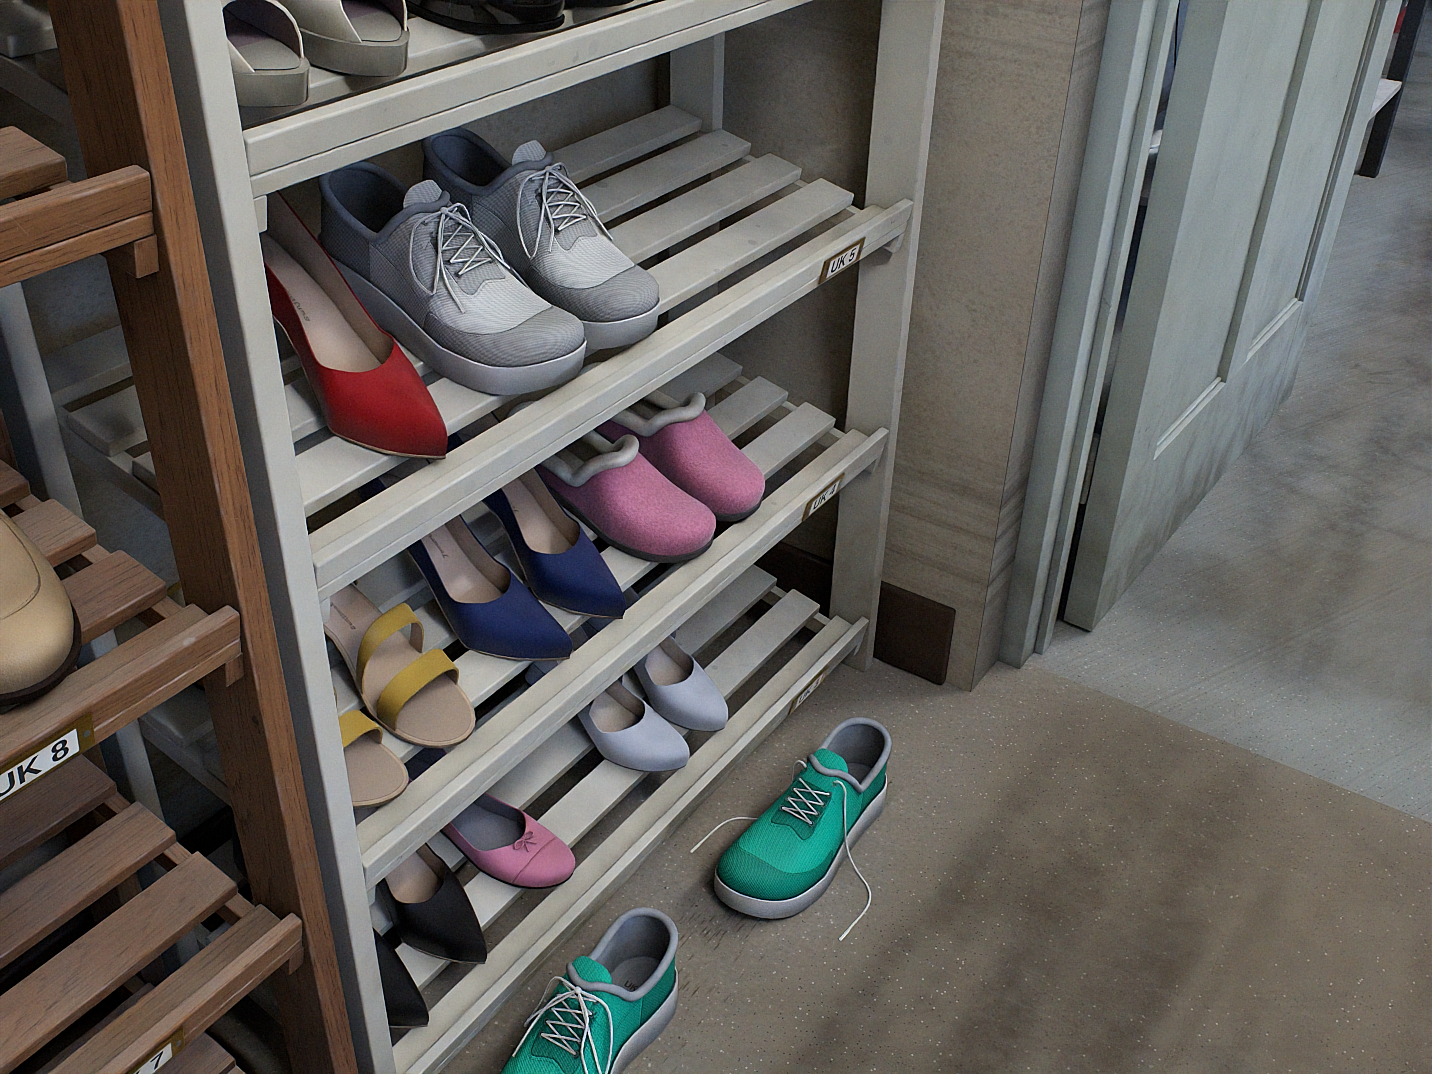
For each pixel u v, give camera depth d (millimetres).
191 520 844
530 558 1325
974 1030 1379
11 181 722
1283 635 1927
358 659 1179
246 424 831
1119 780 1680
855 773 1630
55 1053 1334
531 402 1474
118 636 1258
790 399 1761
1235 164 1742
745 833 1521
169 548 1274
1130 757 1714
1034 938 1477
